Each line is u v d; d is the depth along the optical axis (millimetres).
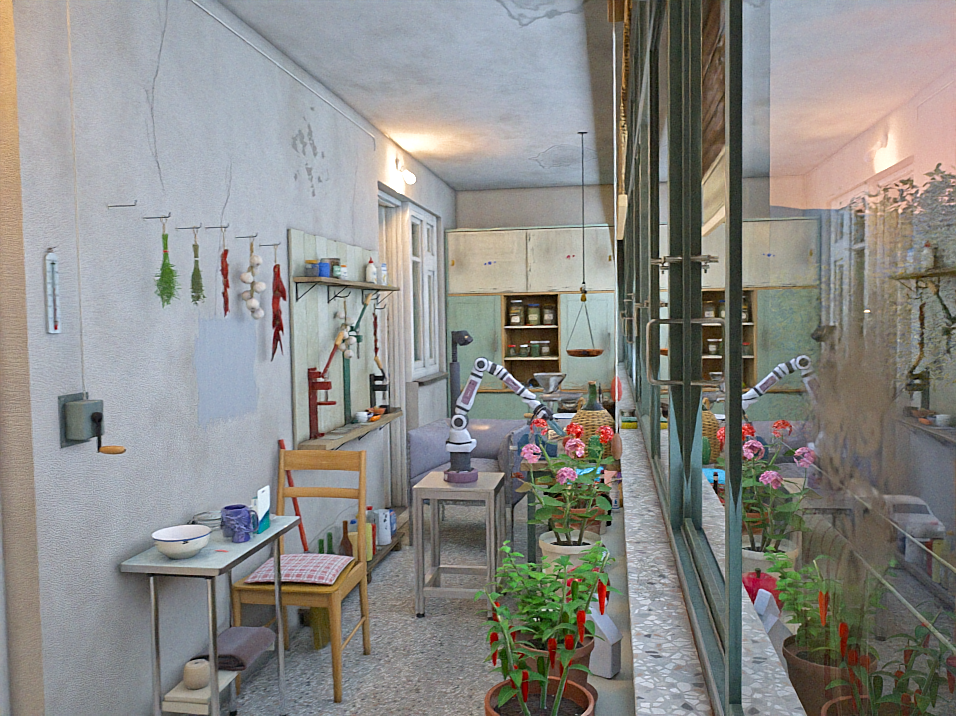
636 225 3592
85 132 2228
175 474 2673
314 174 3943
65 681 2131
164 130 2622
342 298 4274
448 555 4806
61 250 2127
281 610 2833
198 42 2842
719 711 783
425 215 6484
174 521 2665
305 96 3834
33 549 2033
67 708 2138
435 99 4364
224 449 3011
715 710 821
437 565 4137
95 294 2266
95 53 2273
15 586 2048
